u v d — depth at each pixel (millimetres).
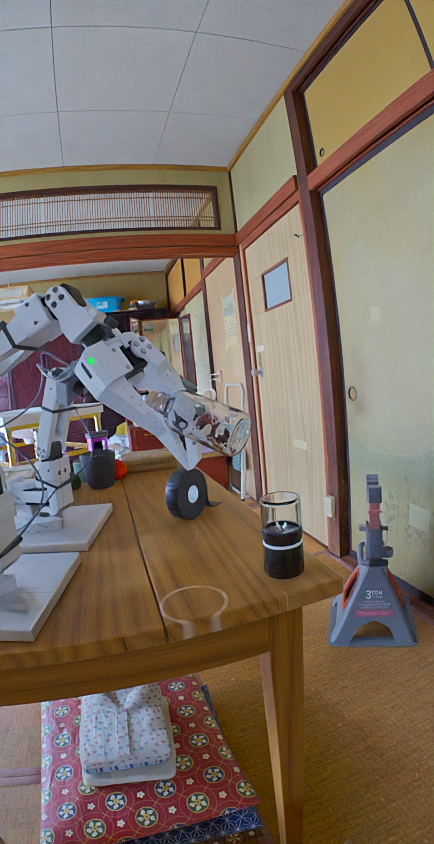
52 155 2062
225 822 549
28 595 390
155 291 5154
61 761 646
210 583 431
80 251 2320
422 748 728
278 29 1254
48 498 579
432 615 1266
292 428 2238
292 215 1884
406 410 1397
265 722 918
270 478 2634
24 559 486
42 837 461
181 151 2270
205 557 501
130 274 5014
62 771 619
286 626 433
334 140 1493
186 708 814
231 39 1312
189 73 1527
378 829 542
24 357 397
